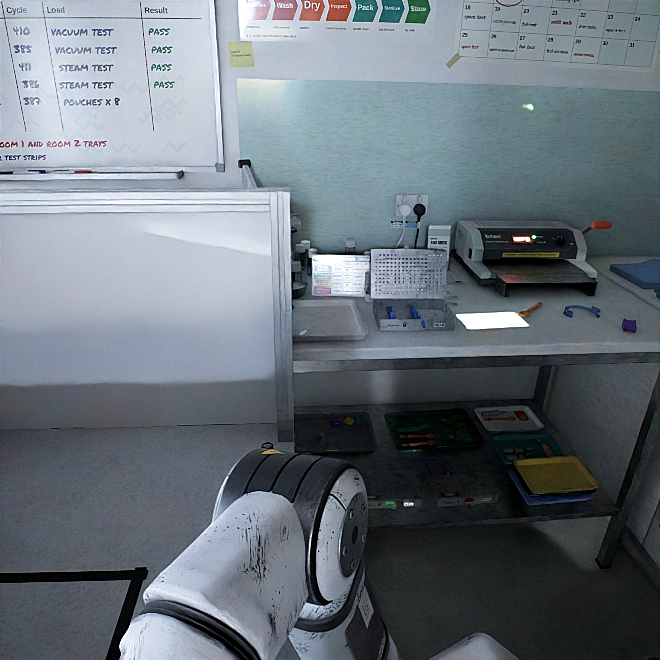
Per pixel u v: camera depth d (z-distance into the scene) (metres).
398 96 1.745
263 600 0.288
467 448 1.951
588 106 1.807
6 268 1.086
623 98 1.805
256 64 1.673
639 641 1.533
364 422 2.084
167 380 1.229
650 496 1.664
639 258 2.046
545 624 1.586
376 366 1.361
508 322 1.456
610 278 1.836
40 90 1.639
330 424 2.068
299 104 1.730
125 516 1.011
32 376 1.198
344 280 1.603
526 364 1.398
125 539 0.959
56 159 1.732
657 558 1.630
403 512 1.652
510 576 1.747
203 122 1.724
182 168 1.776
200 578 0.279
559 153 1.870
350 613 0.421
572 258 1.783
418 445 1.957
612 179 1.927
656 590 1.695
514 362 1.392
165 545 0.950
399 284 1.506
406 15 1.647
